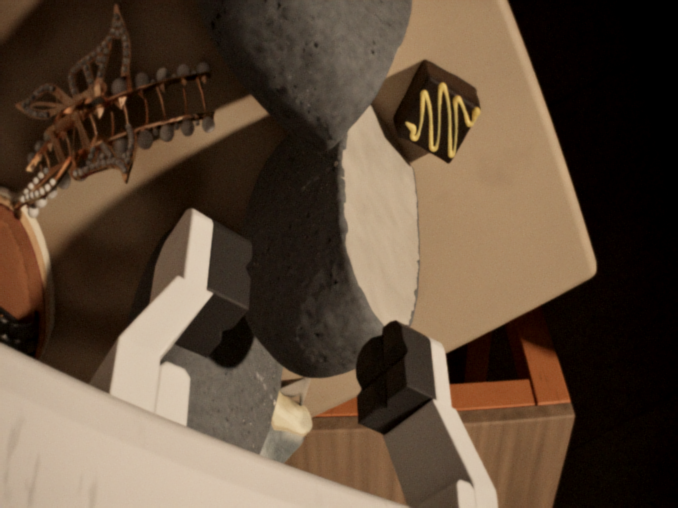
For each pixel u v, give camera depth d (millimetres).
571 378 1151
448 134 303
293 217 253
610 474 1284
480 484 148
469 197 339
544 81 891
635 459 1265
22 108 301
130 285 366
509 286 366
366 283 229
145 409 98
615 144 933
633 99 898
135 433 92
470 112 298
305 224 246
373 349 166
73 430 86
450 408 156
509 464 590
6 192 330
